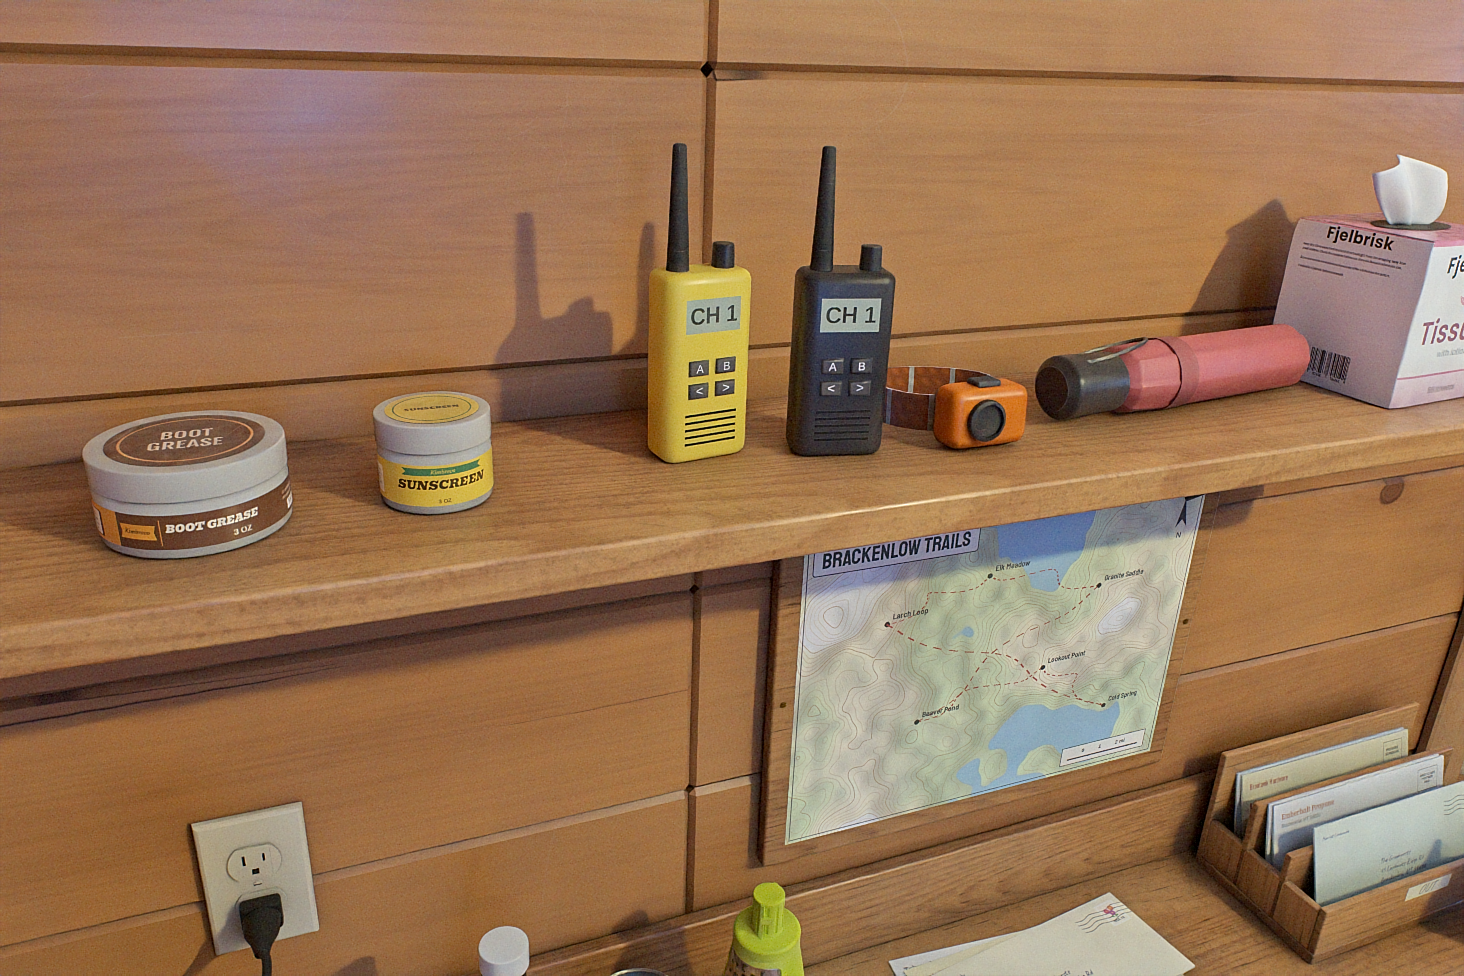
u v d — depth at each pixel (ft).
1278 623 3.681
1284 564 3.578
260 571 1.695
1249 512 3.419
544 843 2.840
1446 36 3.006
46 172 1.896
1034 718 3.306
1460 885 3.582
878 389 2.194
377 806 2.609
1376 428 2.540
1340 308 2.742
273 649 2.365
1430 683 4.168
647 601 2.698
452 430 1.858
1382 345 2.660
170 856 2.453
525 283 2.285
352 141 2.061
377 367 2.232
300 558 1.740
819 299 2.099
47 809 2.307
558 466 2.139
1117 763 3.540
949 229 2.629
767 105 2.344
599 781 2.834
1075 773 3.477
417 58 2.059
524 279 2.281
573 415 2.432
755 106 2.335
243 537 1.757
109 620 1.564
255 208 2.040
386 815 2.628
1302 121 2.923
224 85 1.949
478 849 2.768
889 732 3.094
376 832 2.635
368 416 2.259
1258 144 2.894
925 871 3.364
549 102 2.171
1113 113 2.686
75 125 1.887
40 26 1.817
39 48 1.834
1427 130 3.109
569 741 2.752
